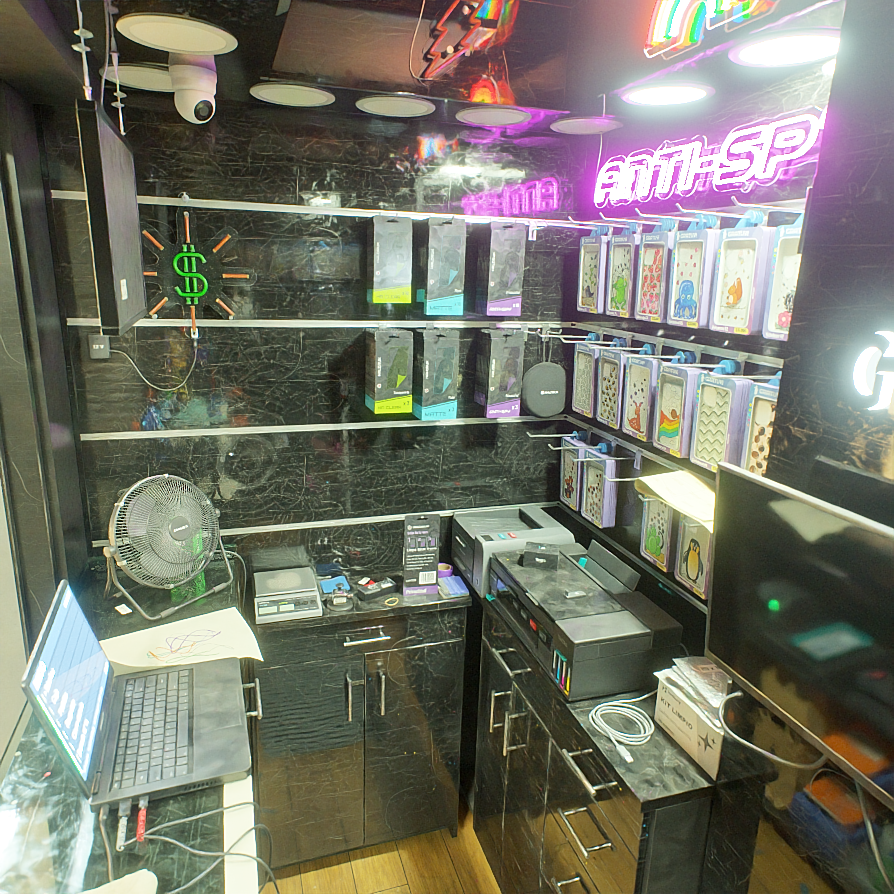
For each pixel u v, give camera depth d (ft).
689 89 4.563
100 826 3.105
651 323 5.516
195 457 5.953
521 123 5.744
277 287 5.797
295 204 5.672
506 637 5.841
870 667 2.699
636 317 5.459
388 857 6.913
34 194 4.854
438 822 6.974
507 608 5.782
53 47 3.582
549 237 6.436
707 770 4.140
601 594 5.307
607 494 6.025
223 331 5.755
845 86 2.984
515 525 6.799
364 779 6.573
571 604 5.133
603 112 5.327
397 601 6.219
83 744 3.313
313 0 4.607
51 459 4.927
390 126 5.745
